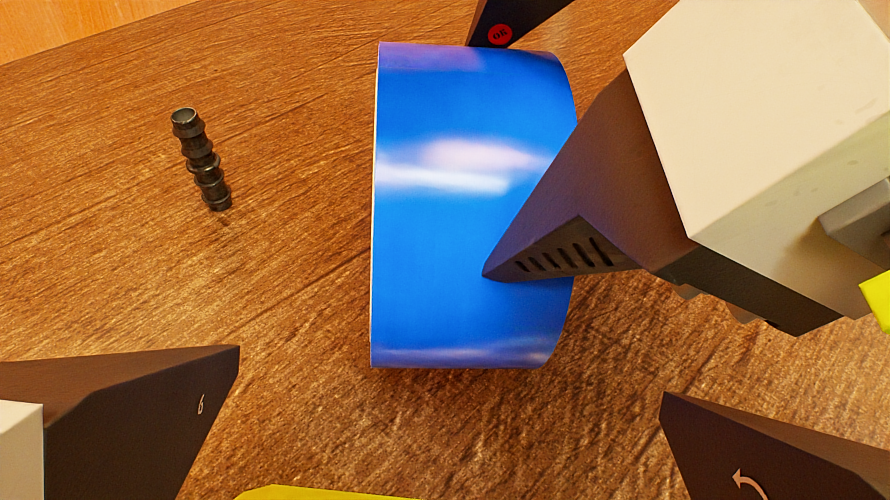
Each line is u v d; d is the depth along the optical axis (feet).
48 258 0.996
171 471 0.300
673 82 0.285
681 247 0.261
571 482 0.747
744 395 0.840
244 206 1.098
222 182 1.053
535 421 0.805
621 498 0.734
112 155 1.198
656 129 0.285
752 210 0.237
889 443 0.793
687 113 0.272
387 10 1.699
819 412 0.824
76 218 1.066
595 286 0.978
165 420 0.285
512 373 0.858
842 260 0.267
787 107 0.230
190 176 1.156
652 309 0.947
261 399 0.820
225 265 0.994
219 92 1.373
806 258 0.265
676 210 0.270
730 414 0.328
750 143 0.239
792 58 0.235
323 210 1.095
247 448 0.770
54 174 1.152
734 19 0.266
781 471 0.265
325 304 0.940
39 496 0.193
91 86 1.380
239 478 0.742
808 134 0.220
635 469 0.761
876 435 0.801
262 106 1.335
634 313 0.940
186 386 0.307
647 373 0.862
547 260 0.419
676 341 0.904
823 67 0.223
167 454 0.292
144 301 0.936
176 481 0.308
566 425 0.802
